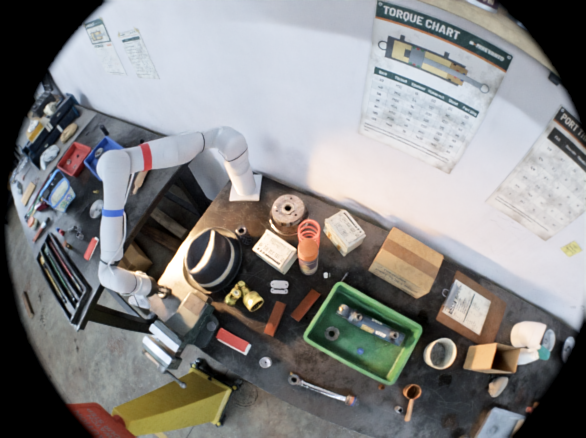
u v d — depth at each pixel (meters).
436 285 0.927
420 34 0.395
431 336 0.843
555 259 0.619
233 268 0.987
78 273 0.981
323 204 1.095
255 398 1.507
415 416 0.710
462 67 0.403
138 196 1.157
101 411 0.563
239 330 0.887
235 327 0.891
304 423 1.420
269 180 1.156
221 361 0.835
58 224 1.115
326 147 0.882
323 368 0.821
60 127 1.465
